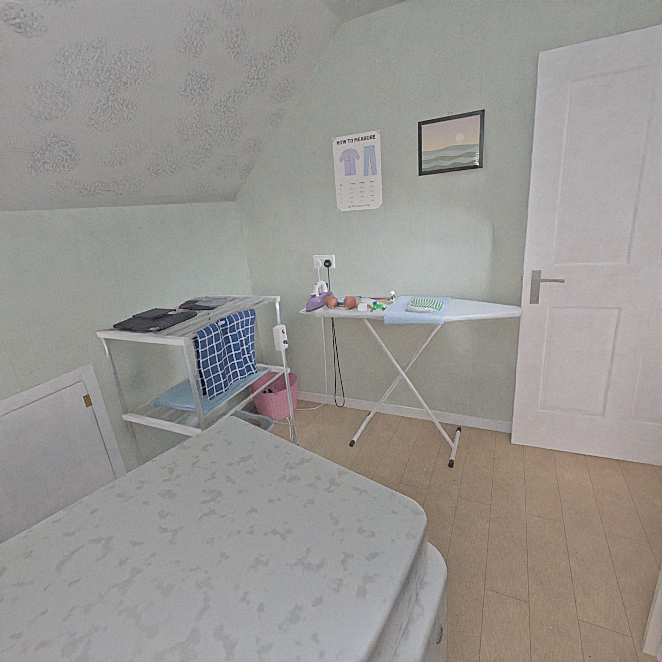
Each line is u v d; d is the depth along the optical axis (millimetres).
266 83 1954
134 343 1969
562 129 1643
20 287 1496
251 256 2748
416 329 2374
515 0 1670
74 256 1674
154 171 1883
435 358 2381
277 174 2446
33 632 463
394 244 2260
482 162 1911
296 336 2805
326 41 2028
